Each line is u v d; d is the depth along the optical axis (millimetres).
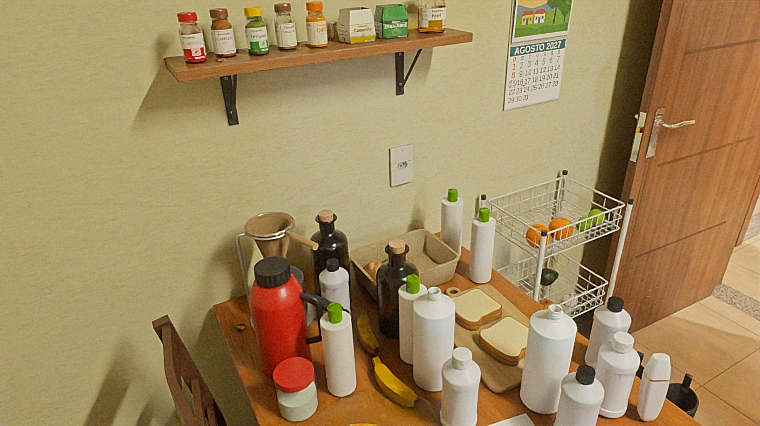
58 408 1266
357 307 1310
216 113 1164
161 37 1047
